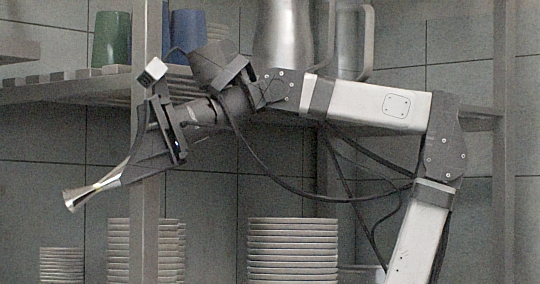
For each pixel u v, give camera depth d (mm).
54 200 2463
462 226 2885
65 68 2482
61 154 2475
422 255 1865
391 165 1941
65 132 2482
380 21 3051
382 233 3035
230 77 1859
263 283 2370
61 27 2475
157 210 1972
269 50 2408
